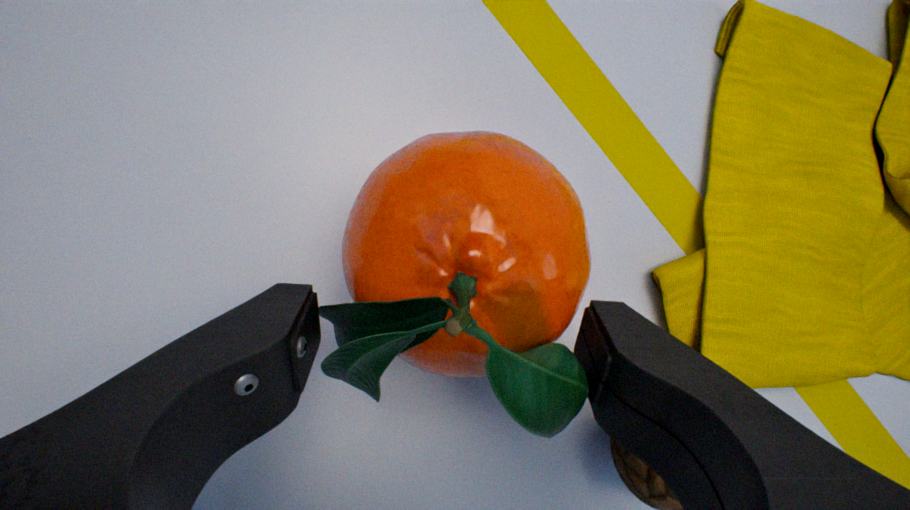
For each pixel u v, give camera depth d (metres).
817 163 0.171
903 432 0.181
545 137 0.162
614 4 0.170
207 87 0.143
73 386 0.131
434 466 0.147
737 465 0.076
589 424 0.158
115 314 0.134
